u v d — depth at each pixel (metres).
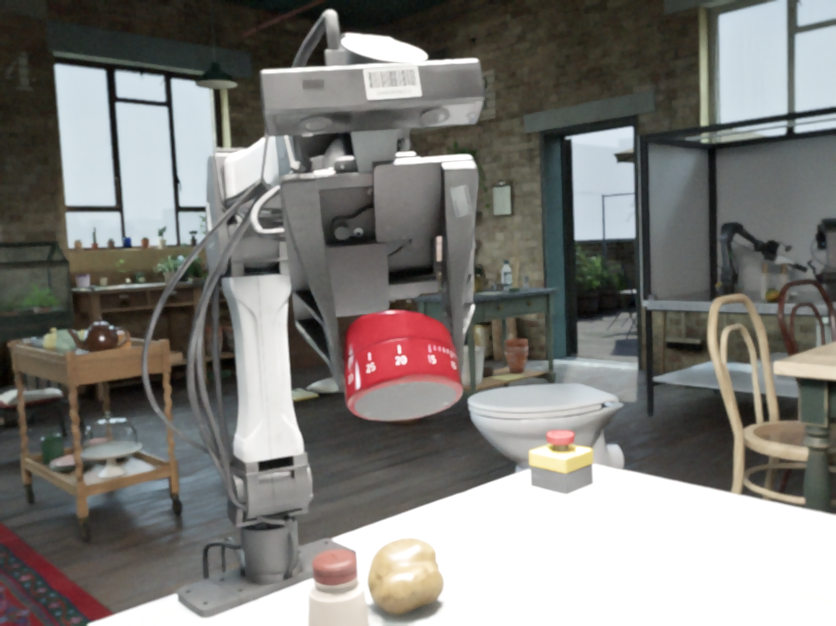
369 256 0.476
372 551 0.934
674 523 0.982
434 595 0.764
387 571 0.768
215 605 0.786
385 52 0.502
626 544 0.922
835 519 0.972
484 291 5.276
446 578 0.850
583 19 6.534
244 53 7.491
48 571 2.749
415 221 0.468
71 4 6.383
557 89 6.785
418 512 1.064
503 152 7.293
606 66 6.414
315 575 0.639
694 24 5.843
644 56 6.163
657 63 6.087
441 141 7.869
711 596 0.781
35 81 5.995
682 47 5.926
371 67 0.427
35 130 6.006
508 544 0.937
